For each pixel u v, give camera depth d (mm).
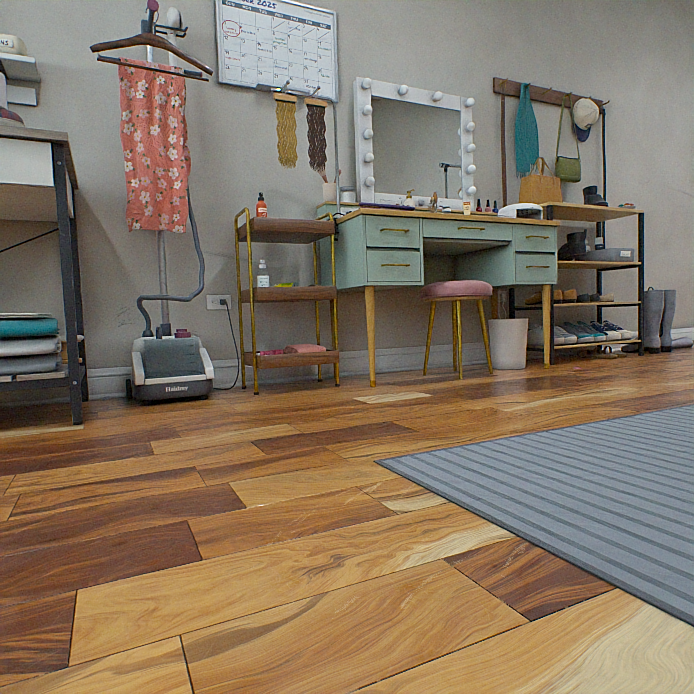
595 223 3409
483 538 693
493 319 2808
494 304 2946
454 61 2861
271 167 2430
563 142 3250
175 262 2260
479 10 2920
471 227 2300
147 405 1915
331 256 2215
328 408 1719
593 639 474
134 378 1904
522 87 3012
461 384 2174
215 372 2343
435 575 600
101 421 1633
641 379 2130
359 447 1196
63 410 1874
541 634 484
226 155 2336
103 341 2148
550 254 2593
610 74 3411
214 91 2301
